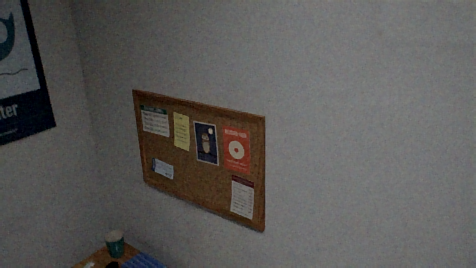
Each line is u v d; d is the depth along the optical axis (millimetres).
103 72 1598
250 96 1168
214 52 1200
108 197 1907
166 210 1633
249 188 1277
